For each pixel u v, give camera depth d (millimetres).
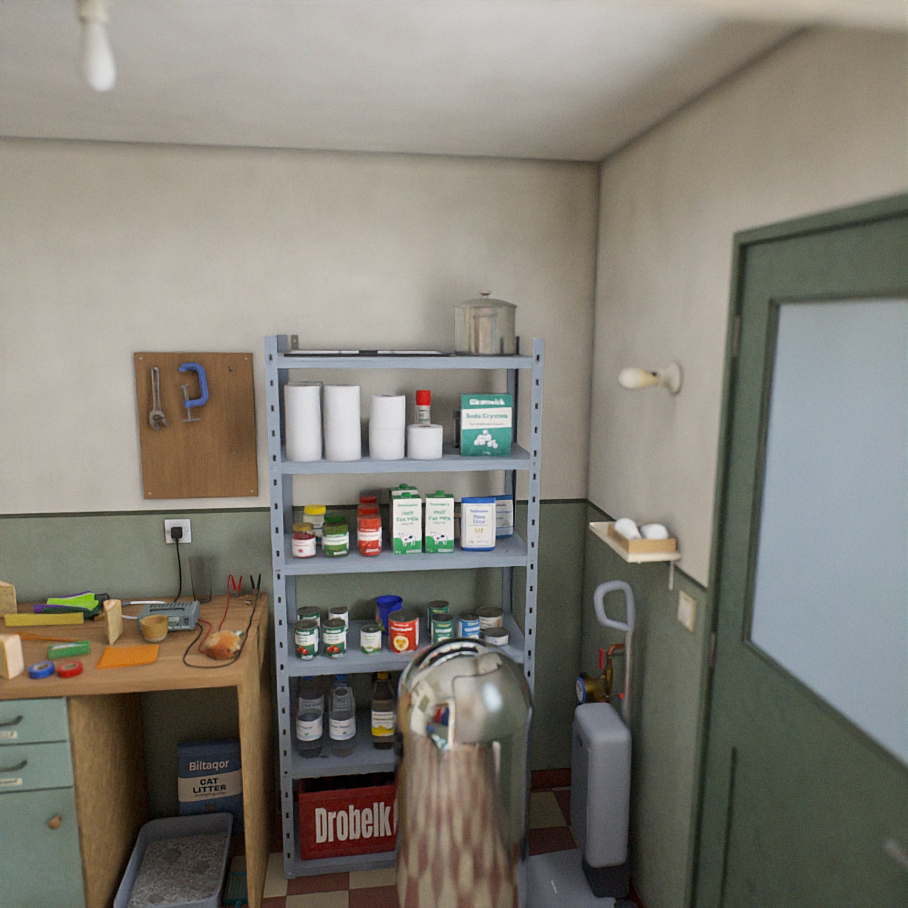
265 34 1406
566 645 2779
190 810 2537
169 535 2484
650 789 2136
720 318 1687
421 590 2656
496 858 1923
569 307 2549
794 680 1454
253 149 2314
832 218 1284
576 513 2689
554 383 2590
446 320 2497
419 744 1880
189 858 2414
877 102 1175
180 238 2330
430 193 2415
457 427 2434
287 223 2368
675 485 1938
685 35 1395
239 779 2559
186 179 2302
